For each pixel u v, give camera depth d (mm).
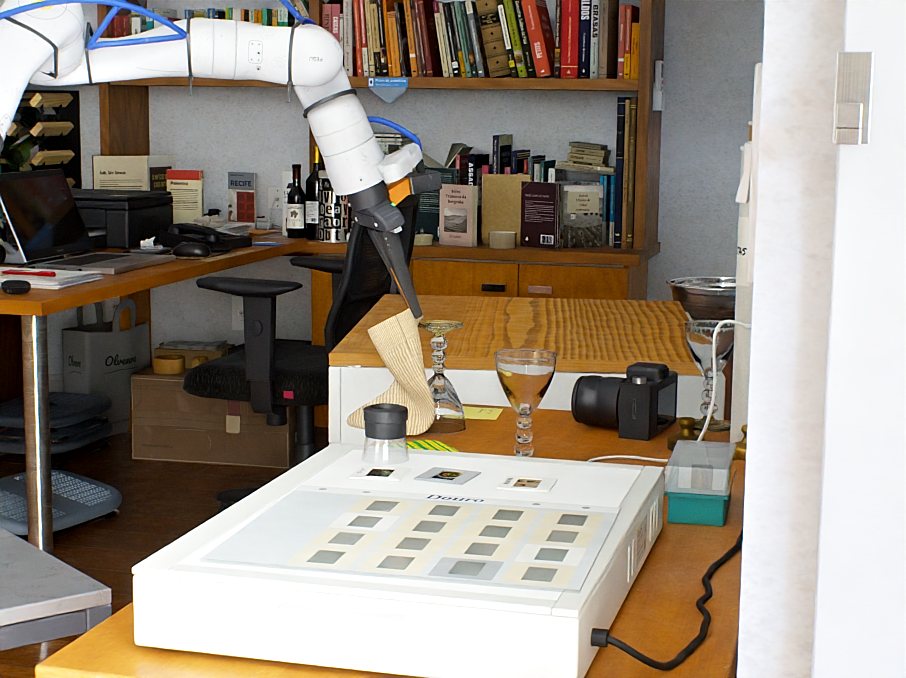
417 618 1142
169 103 5524
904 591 803
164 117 5537
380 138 5126
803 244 811
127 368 5477
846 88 769
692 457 1667
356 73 5077
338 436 2508
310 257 4431
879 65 769
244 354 4221
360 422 2017
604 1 4794
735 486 1759
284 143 5433
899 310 783
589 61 4844
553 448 1939
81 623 1540
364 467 1522
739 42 4982
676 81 5051
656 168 5023
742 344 1948
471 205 4856
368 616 1139
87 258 4146
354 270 3885
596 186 4877
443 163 5295
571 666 1117
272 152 5450
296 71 1849
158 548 4127
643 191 4826
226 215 5530
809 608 838
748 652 850
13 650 3359
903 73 766
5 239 4720
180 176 5128
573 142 5000
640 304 3137
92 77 1846
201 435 5071
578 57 4859
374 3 5049
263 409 3921
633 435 1995
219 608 1184
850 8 768
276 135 5437
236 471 4982
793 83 800
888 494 798
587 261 4742
